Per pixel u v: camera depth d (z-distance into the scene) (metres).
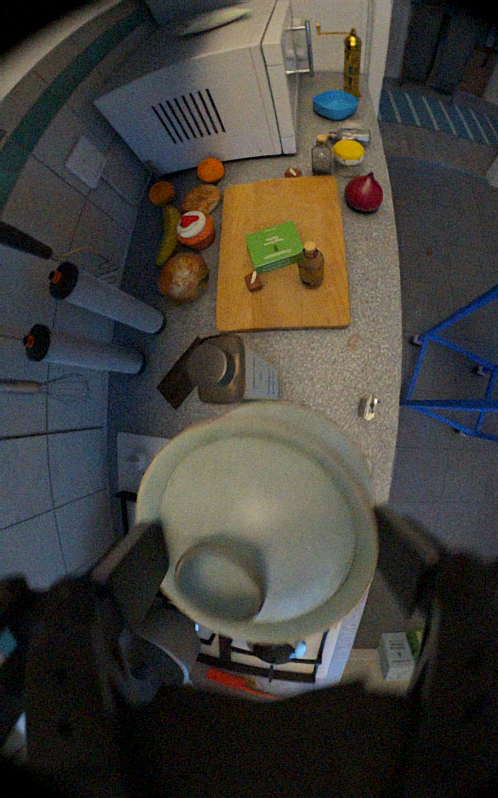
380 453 0.412
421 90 1.049
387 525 0.072
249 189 0.411
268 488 0.078
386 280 0.400
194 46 0.167
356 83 0.330
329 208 0.388
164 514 0.089
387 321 0.403
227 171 0.439
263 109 0.288
